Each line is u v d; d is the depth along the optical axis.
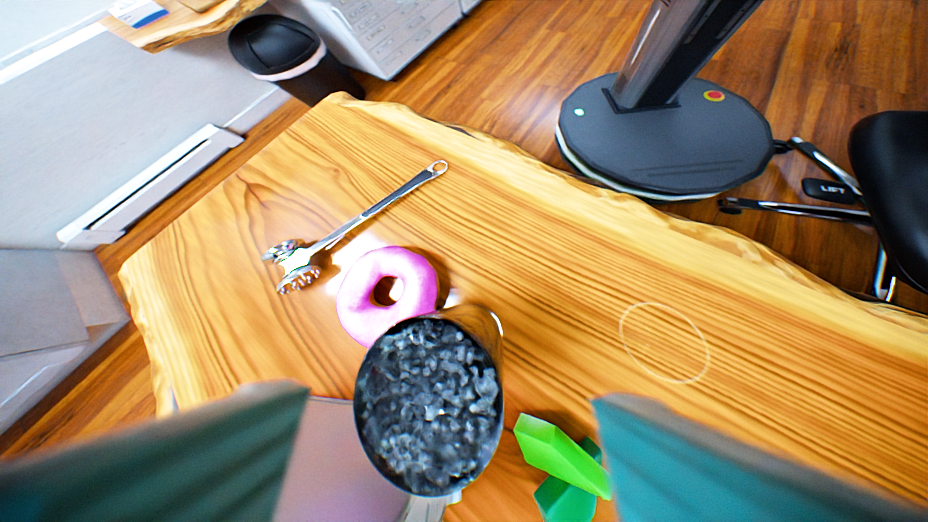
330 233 0.351
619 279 0.285
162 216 1.318
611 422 0.055
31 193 1.057
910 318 0.236
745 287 0.264
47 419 0.911
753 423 0.216
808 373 0.226
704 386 0.232
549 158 1.130
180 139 1.348
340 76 1.327
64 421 0.899
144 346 0.989
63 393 0.948
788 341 0.238
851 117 1.008
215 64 1.313
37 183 1.057
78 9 0.995
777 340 0.240
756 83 1.158
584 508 0.198
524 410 0.243
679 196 0.810
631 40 1.433
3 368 0.764
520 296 0.292
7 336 0.814
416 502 0.169
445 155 0.412
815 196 0.629
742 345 0.242
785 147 0.952
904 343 0.226
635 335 0.258
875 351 0.226
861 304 0.245
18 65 0.962
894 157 0.552
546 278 0.297
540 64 1.451
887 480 0.191
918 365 0.218
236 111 1.485
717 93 0.891
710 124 0.844
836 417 0.211
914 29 1.171
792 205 0.789
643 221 0.313
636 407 0.053
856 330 0.235
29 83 0.936
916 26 1.178
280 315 0.324
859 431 0.205
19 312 0.887
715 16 0.563
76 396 0.935
